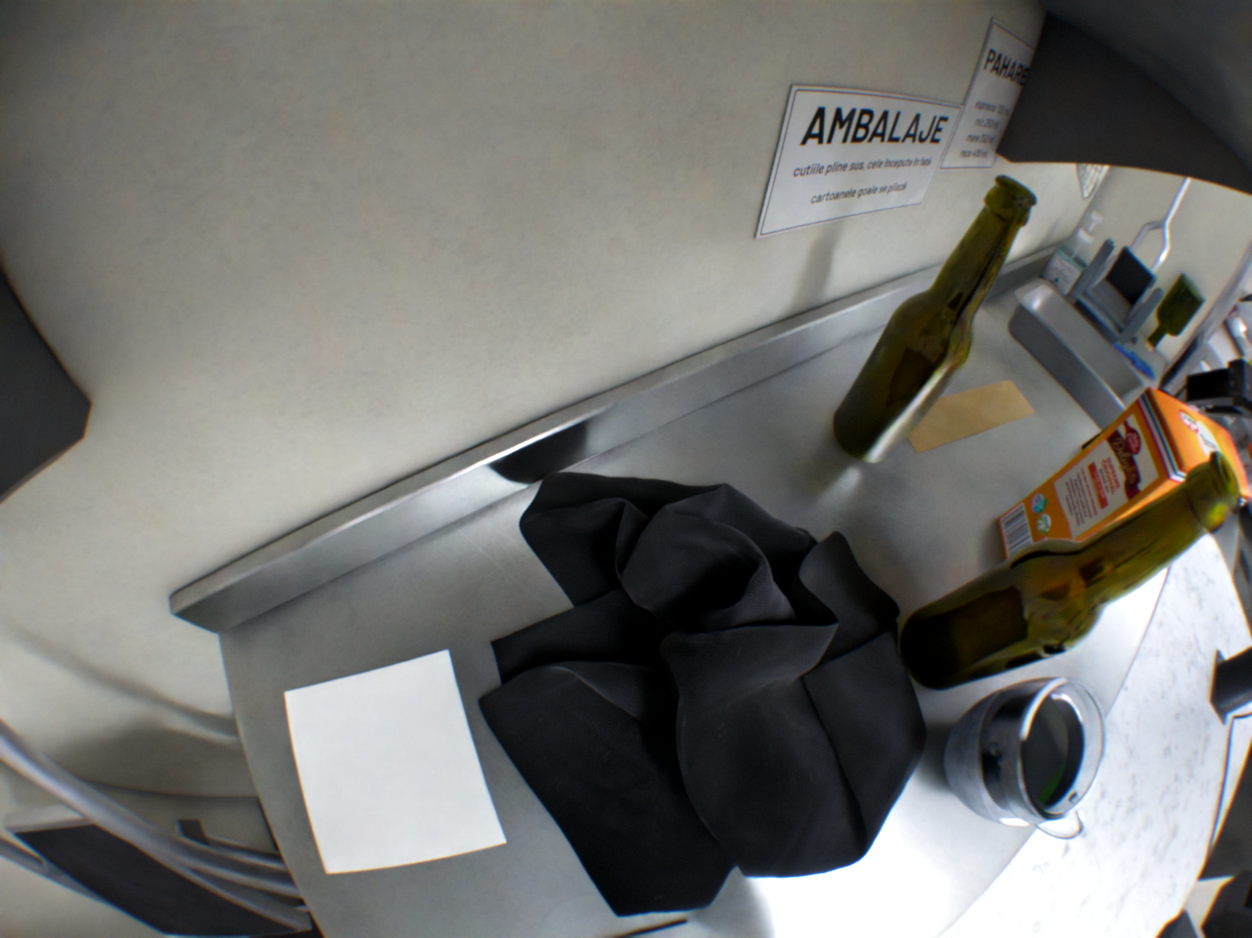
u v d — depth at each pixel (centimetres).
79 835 10.6
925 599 29.6
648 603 26.5
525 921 18.3
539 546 30.7
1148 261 58.8
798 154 23.7
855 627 27.7
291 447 21.1
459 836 20.6
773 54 17.7
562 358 27.7
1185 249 48.1
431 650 26.7
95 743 25.5
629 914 17.2
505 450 29.1
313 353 18.2
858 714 23.7
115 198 8.2
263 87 9.5
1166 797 19.6
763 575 22.3
